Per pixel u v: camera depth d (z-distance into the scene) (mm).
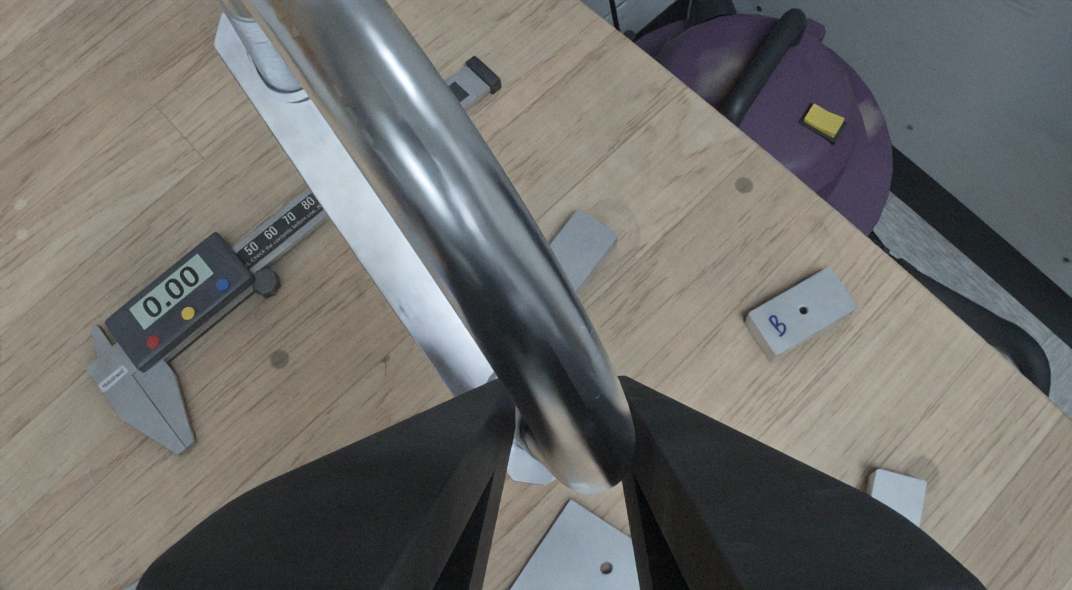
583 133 412
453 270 77
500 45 430
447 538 100
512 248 77
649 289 386
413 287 183
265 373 381
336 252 398
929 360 369
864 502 89
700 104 415
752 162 404
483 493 127
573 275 378
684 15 1457
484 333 81
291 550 79
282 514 87
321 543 81
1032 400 361
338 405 375
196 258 385
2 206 414
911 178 1316
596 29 431
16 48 445
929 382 366
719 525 86
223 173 414
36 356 388
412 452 106
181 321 376
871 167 1023
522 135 413
